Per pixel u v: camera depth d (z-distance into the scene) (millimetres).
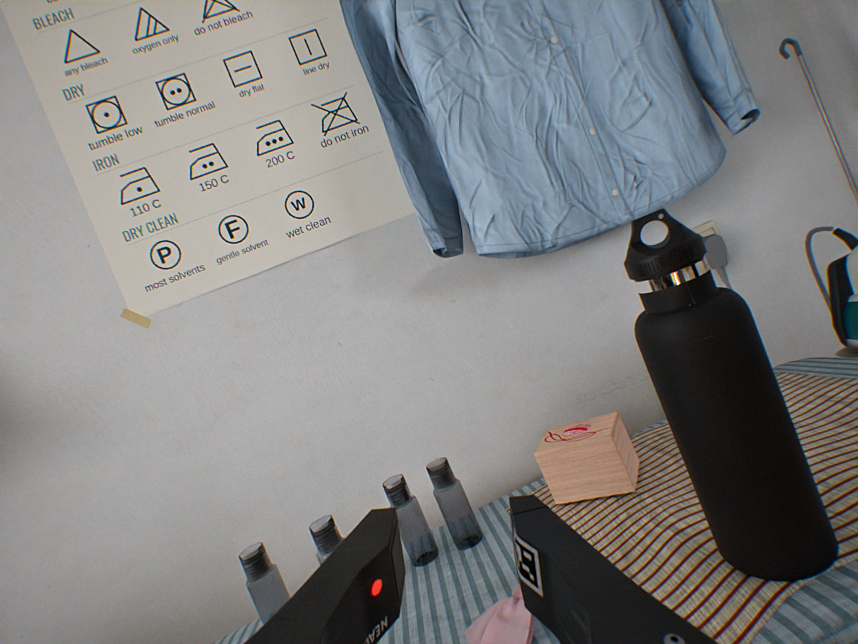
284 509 720
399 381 744
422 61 655
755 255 814
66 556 687
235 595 709
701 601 314
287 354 728
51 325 694
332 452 730
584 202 671
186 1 726
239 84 730
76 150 703
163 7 722
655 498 453
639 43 686
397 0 664
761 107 824
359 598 126
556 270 776
